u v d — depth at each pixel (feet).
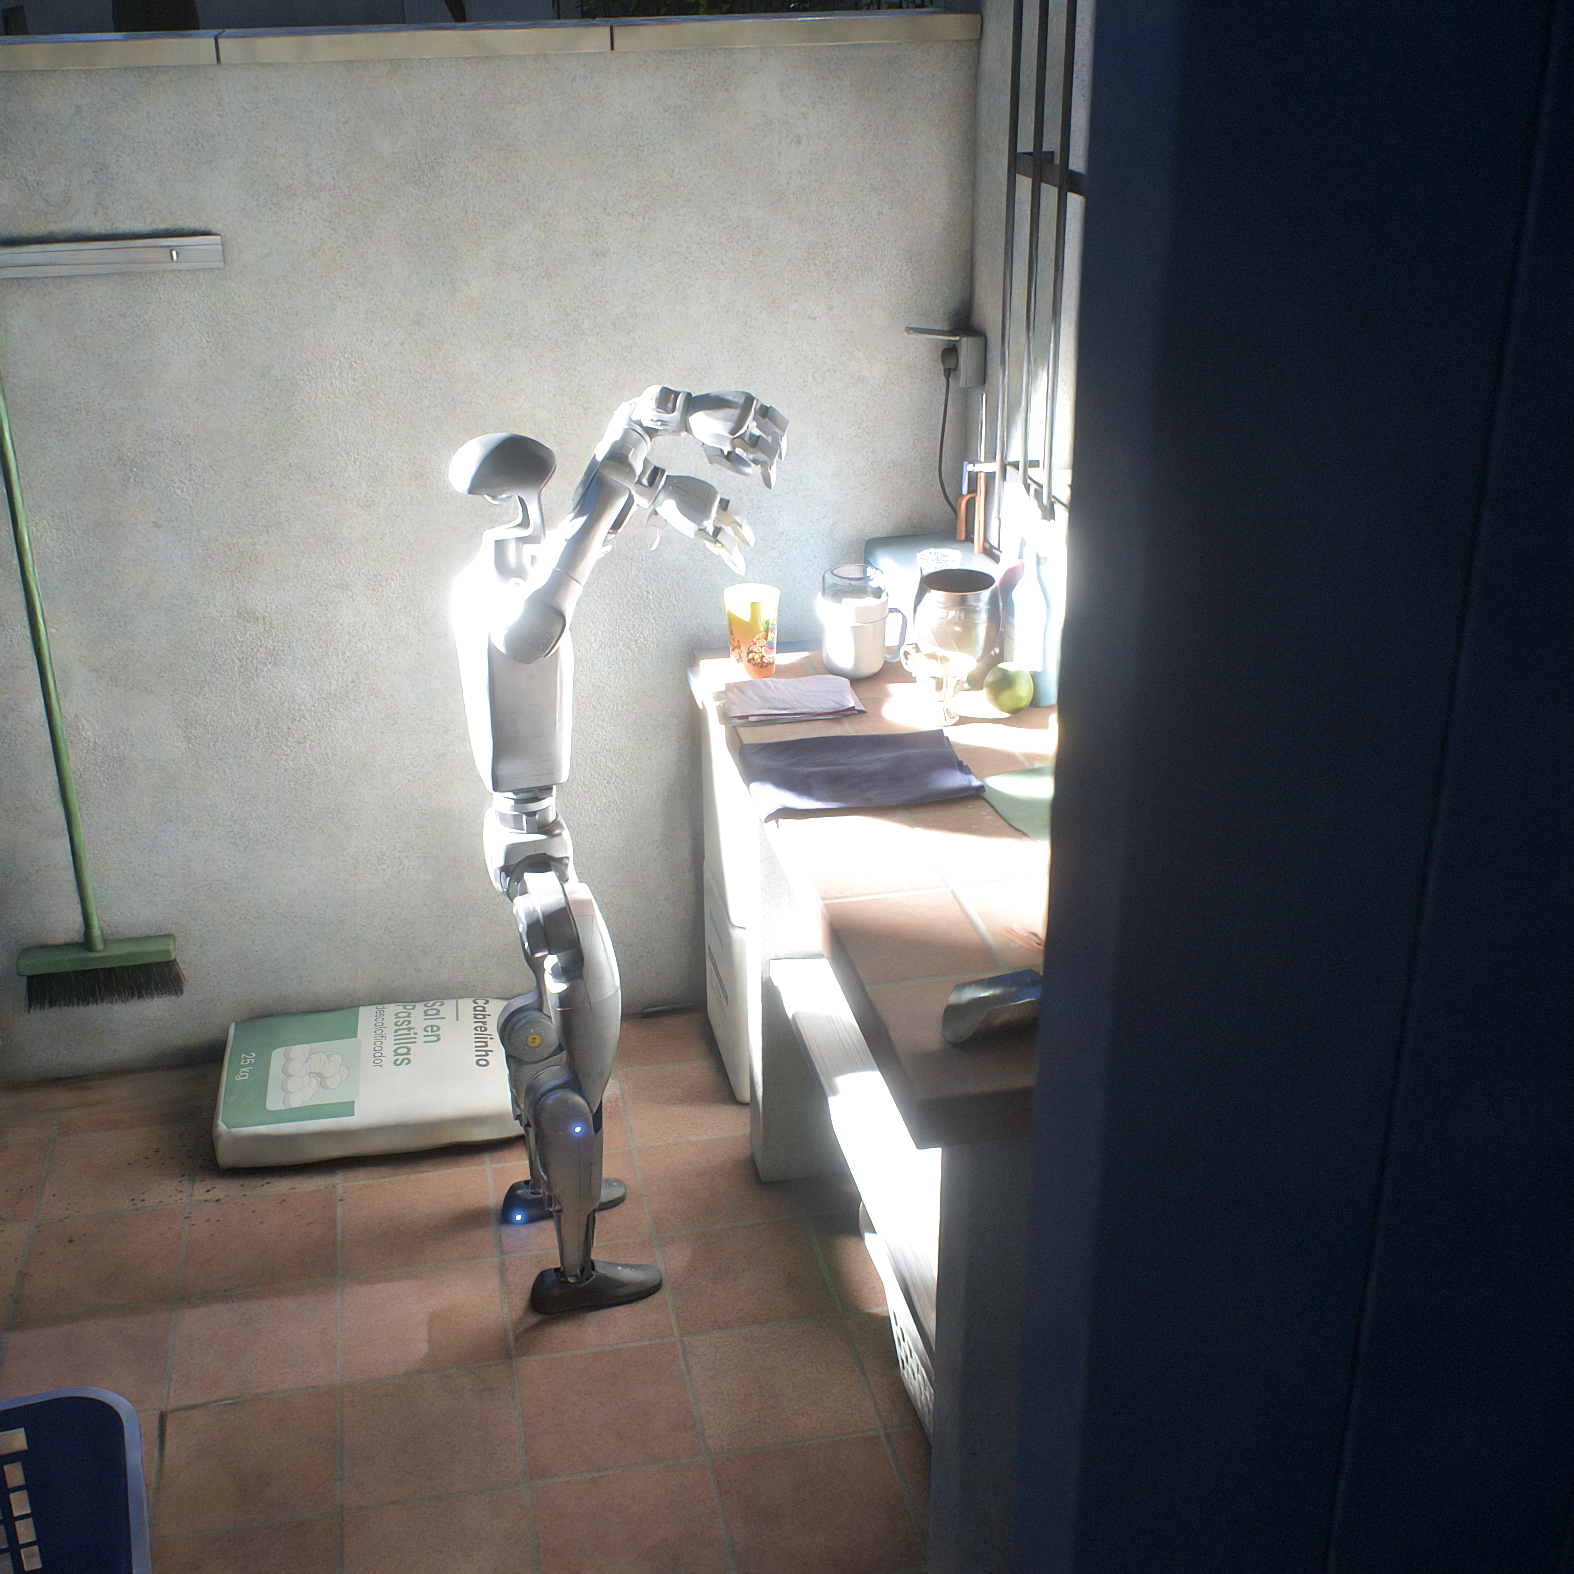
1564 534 1.539
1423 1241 1.822
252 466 10.358
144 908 11.291
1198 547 1.446
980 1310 6.432
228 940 11.474
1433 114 1.360
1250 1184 1.727
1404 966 1.675
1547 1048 1.766
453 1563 8.098
